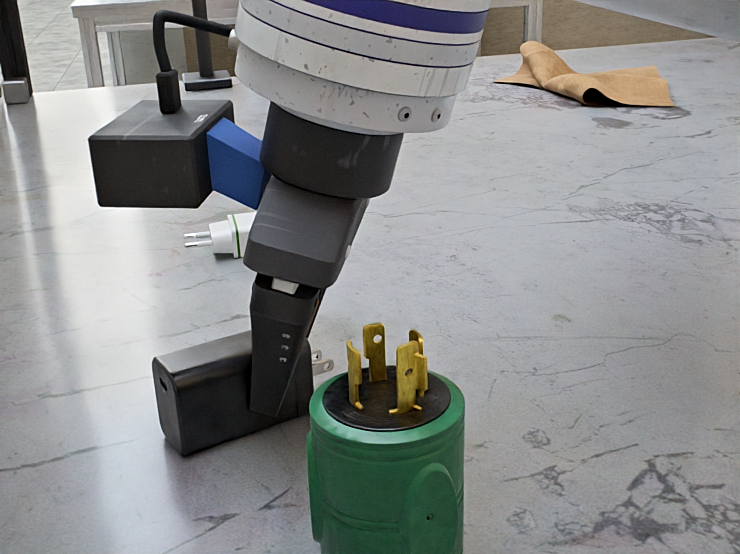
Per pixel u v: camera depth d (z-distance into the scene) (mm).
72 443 465
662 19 381
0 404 502
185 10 2568
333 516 345
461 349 539
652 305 583
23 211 796
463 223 729
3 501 423
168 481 432
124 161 404
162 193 408
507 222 727
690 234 689
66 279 657
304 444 456
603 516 397
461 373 514
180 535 397
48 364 542
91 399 503
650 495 409
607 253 662
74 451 458
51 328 585
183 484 430
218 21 2602
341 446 328
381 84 363
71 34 7278
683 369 509
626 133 949
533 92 1134
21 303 622
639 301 589
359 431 327
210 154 418
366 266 657
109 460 450
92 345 562
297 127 394
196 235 691
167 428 457
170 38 3340
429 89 373
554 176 829
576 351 532
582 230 705
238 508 412
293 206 396
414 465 327
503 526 394
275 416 453
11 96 1182
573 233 700
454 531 343
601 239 687
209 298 618
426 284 625
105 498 422
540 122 1002
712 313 569
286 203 396
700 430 454
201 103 449
